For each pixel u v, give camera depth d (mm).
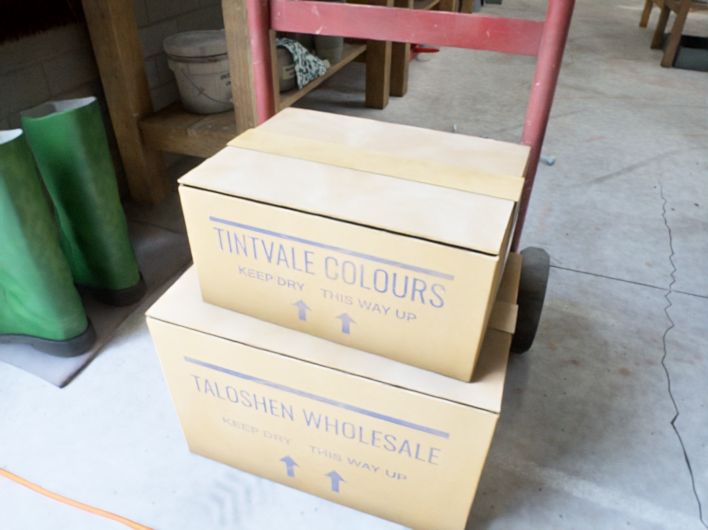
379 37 575
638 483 674
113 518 620
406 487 568
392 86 1924
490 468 694
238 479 675
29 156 661
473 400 460
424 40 561
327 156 516
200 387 592
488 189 465
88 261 882
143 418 750
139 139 1145
